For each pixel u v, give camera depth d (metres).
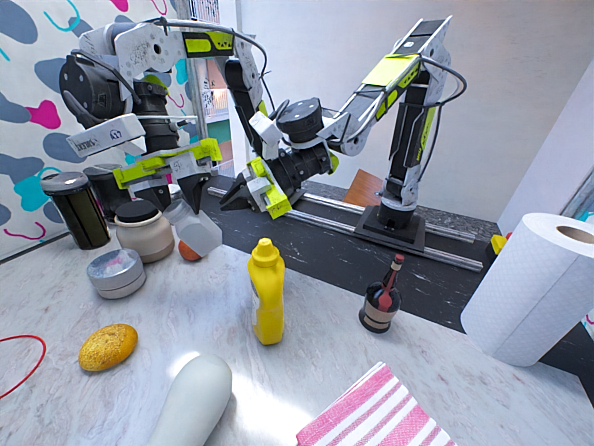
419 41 0.431
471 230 2.144
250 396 0.352
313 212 0.817
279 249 0.641
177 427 0.268
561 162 1.596
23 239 0.581
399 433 0.316
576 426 0.342
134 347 0.394
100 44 0.325
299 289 0.527
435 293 0.540
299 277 0.558
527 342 0.380
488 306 0.411
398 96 0.428
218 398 0.297
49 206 0.609
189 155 0.349
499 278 0.392
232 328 0.441
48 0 0.515
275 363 0.393
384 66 0.440
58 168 0.605
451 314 0.494
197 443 0.273
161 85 0.376
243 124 0.648
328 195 2.591
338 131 0.381
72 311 0.453
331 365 0.395
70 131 0.606
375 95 0.420
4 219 0.544
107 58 0.307
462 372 0.397
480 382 0.385
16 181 0.545
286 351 0.411
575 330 0.477
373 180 1.736
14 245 0.570
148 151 0.353
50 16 0.524
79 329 0.424
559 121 1.755
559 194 1.524
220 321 0.452
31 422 0.314
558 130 1.735
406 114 0.538
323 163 0.390
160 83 0.375
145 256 0.546
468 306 0.467
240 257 0.605
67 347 0.397
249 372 0.379
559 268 0.319
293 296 0.510
